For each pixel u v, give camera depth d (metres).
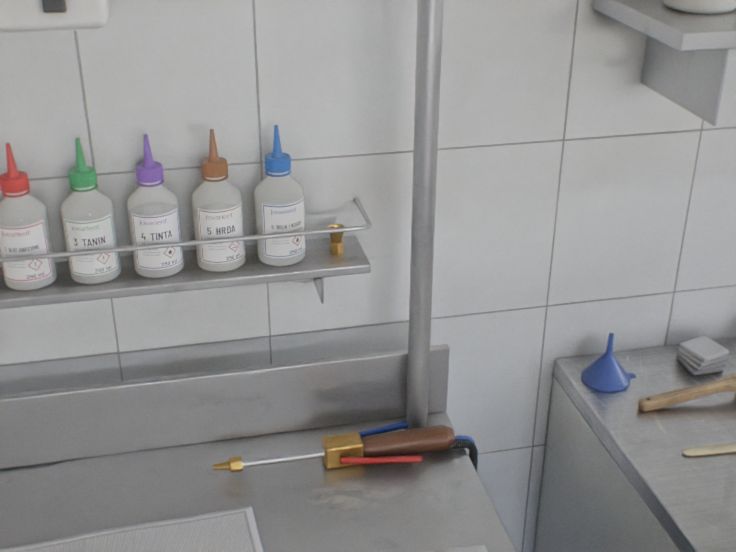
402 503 1.122
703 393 1.311
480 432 1.460
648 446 1.236
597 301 1.398
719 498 1.147
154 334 1.265
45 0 0.755
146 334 1.262
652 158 1.310
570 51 1.213
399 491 1.141
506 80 1.212
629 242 1.363
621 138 1.285
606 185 1.313
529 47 1.199
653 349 1.448
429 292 1.149
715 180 1.348
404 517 1.101
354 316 1.319
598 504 1.320
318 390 1.225
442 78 1.192
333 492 1.139
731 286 1.439
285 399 1.221
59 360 1.251
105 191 1.163
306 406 1.232
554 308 1.386
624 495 1.237
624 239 1.359
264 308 1.283
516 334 1.393
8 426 1.151
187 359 1.292
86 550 1.051
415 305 1.155
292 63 1.143
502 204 1.291
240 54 1.124
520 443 1.488
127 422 1.185
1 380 1.246
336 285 1.291
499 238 1.314
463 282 1.333
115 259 1.139
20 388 1.257
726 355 1.433
